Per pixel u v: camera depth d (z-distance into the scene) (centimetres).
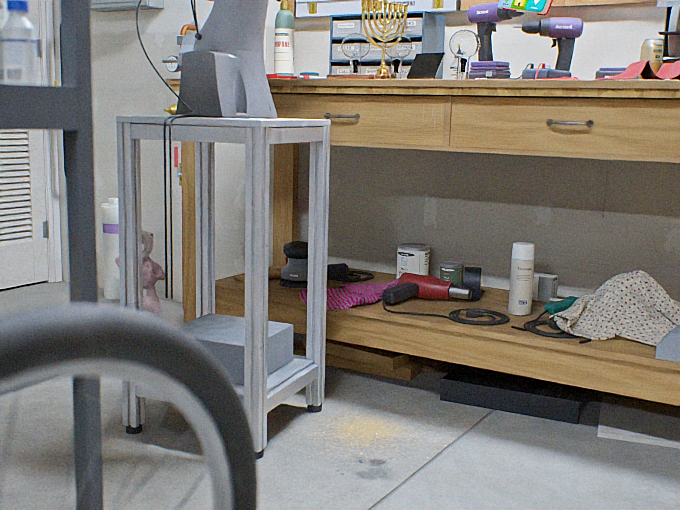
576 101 195.7
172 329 74.1
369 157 292.2
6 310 327.7
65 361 63.8
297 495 177.1
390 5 250.2
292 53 288.9
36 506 169.4
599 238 254.3
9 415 218.1
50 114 111.8
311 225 217.0
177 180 340.3
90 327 64.6
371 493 179.0
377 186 292.1
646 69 205.0
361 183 295.3
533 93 197.4
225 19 191.9
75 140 116.8
